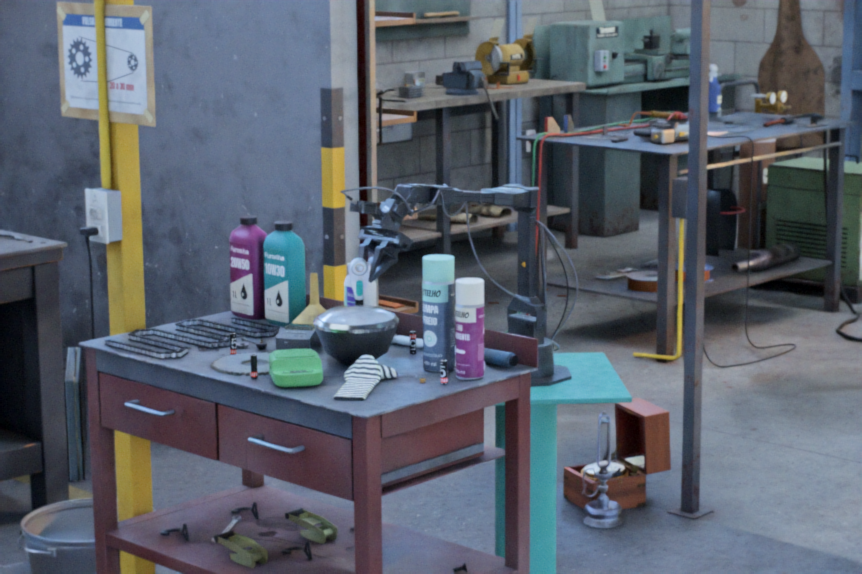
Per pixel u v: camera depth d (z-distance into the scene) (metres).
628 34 10.896
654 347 7.627
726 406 6.717
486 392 3.721
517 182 10.369
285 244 4.164
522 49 9.756
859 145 10.221
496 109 10.053
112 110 4.109
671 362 7.374
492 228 10.204
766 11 10.757
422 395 3.605
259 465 3.719
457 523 5.462
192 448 3.862
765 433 6.368
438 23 9.743
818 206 8.490
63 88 4.225
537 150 7.656
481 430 3.811
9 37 7.338
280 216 6.381
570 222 9.814
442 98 8.952
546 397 4.134
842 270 8.453
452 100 8.963
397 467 3.639
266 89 6.333
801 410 6.655
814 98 10.615
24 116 7.348
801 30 10.567
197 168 6.652
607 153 10.098
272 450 3.684
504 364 3.803
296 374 3.652
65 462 5.541
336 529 4.064
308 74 6.177
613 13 10.846
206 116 6.574
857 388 6.952
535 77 10.330
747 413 6.622
